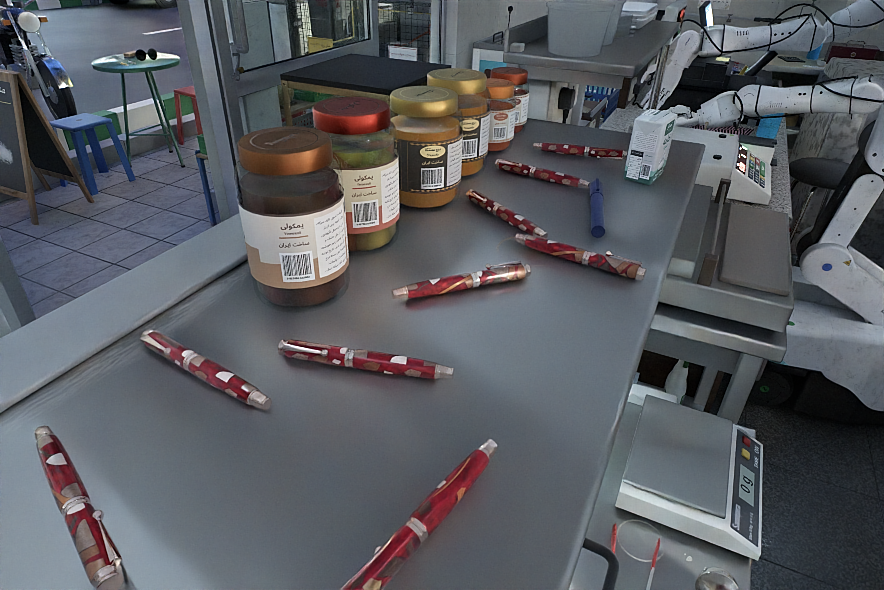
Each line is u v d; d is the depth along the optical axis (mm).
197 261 553
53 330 457
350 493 341
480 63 4158
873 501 1854
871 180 1861
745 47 2012
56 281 2884
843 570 1650
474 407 404
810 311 2237
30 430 378
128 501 333
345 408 401
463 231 637
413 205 677
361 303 512
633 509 936
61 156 3473
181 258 558
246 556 306
